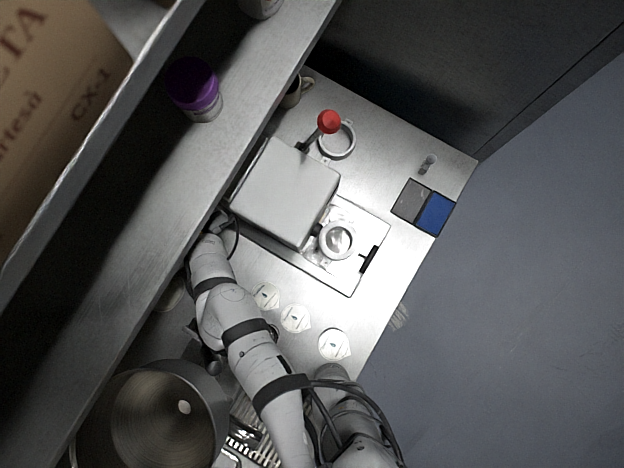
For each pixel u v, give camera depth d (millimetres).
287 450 573
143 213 634
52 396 607
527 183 2222
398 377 2124
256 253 1289
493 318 2152
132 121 648
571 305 2156
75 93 281
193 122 648
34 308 620
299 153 950
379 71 1288
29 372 611
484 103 1157
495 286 2168
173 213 633
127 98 329
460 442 2091
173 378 943
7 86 234
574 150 2239
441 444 2090
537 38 870
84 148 316
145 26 324
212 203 637
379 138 1324
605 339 2138
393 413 2107
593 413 2102
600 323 2146
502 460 2081
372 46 1192
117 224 632
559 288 2165
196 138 645
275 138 955
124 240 630
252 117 648
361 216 1258
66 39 252
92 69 283
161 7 325
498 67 1004
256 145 953
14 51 227
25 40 229
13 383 609
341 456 553
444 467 2079
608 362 2127
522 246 2188
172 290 1278
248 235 1254
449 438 2093
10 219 287
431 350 2137
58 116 278
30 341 615
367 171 1313
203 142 644
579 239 2191
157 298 638
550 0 779
